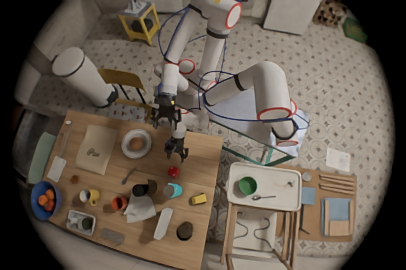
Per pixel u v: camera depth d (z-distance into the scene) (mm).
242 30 2378
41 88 2223
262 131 1094
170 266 912
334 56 2191
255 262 838
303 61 2168
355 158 1728
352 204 1535
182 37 789
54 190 960
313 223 1541
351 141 1792
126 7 1983
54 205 927
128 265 806
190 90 1163
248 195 968
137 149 1057
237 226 1087
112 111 1462
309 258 1395
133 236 919
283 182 982
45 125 1427
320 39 2299
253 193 928
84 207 977
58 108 2087
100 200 989
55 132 1394
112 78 1319
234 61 2196
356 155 1738
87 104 2081
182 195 985
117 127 1140
